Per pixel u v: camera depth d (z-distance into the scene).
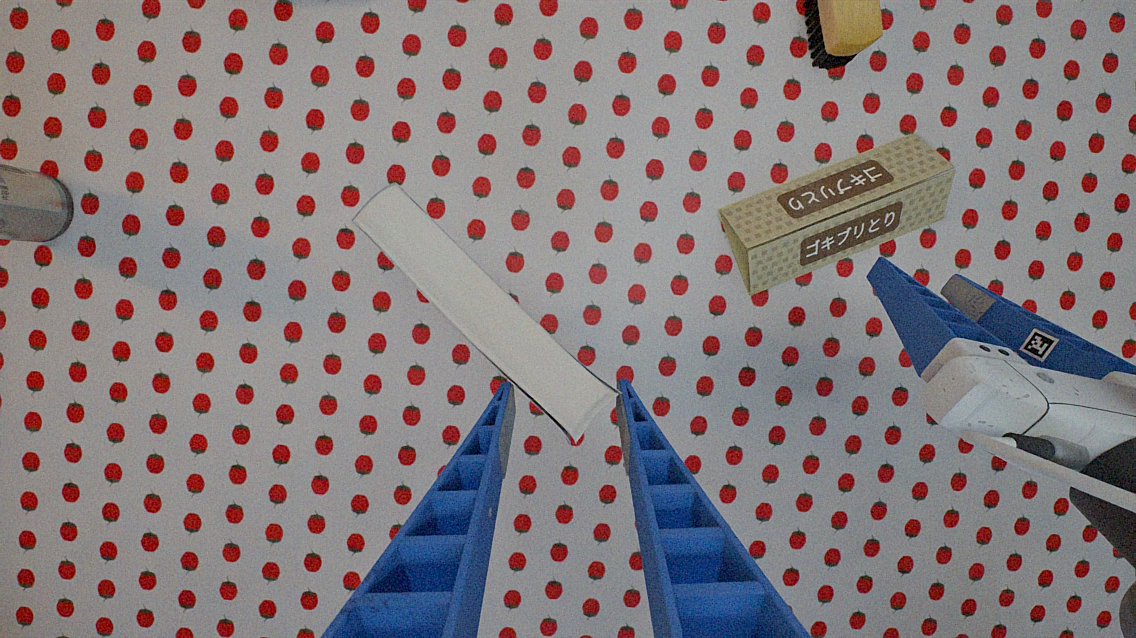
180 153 0.389
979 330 0.211
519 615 0.426
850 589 0.436
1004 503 0.436
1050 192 0.418
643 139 0.402
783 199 0.396
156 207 0.391
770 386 0.420
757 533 0.429
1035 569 0.442
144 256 0.393
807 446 0.425
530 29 0.393
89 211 0.389
